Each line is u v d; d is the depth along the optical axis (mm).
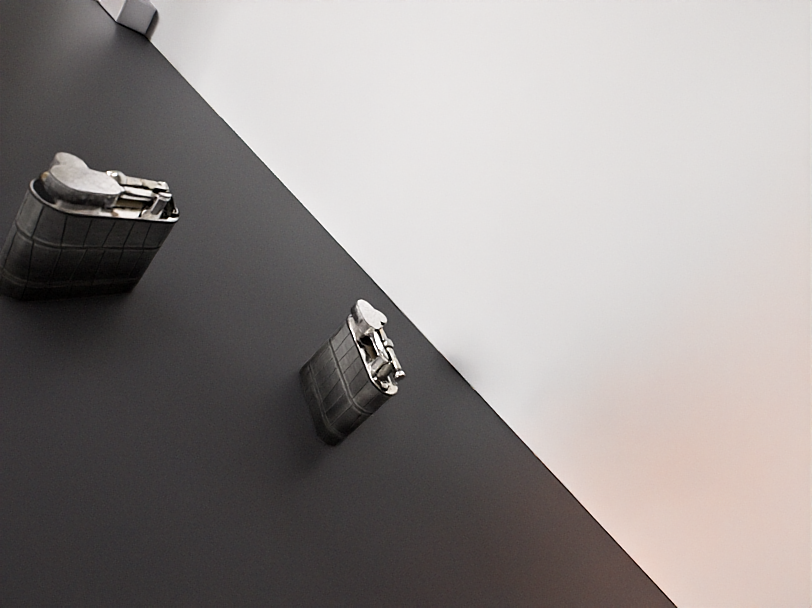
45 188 149
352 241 457
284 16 441
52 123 270
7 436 139
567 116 366
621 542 410
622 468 398
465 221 411
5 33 305
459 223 414
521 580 270
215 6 468
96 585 128
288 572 171
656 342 371
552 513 363
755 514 366
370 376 219
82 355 176
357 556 199
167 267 249
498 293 412
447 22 387
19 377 154
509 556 279
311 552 184
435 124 406
